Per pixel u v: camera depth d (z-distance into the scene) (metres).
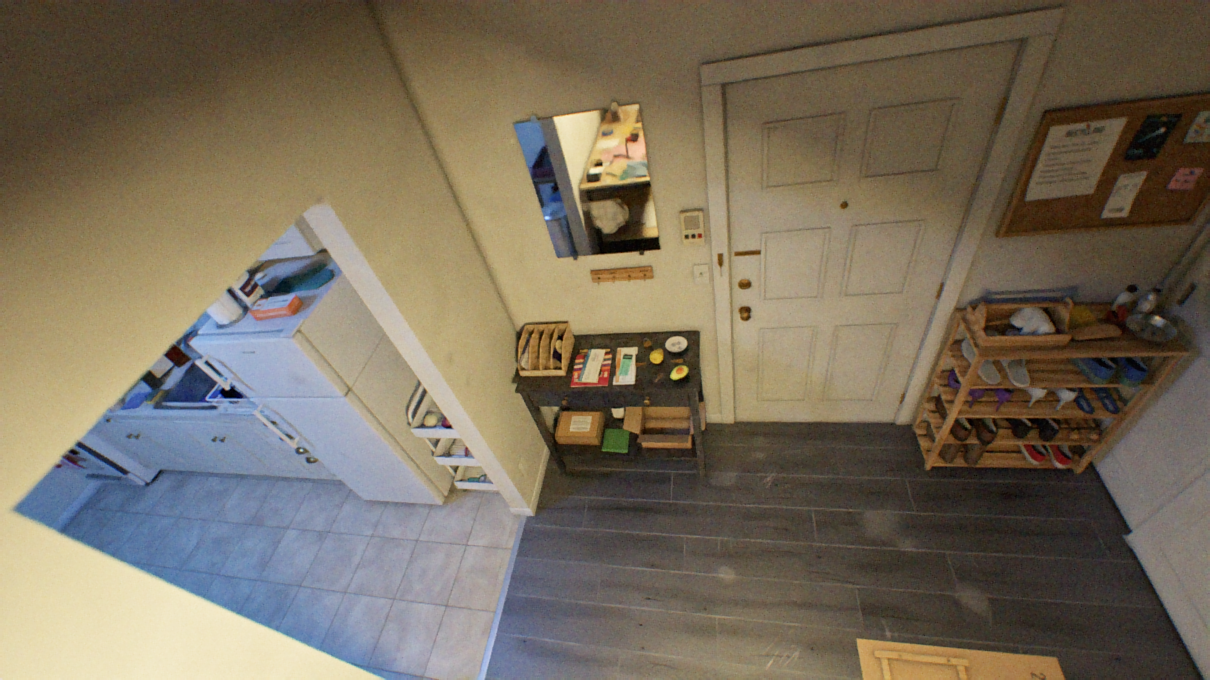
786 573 2.436
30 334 0.837
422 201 1.980
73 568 0.879
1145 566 2.104
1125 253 1.910
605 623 2.452
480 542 2.899
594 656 2.360
